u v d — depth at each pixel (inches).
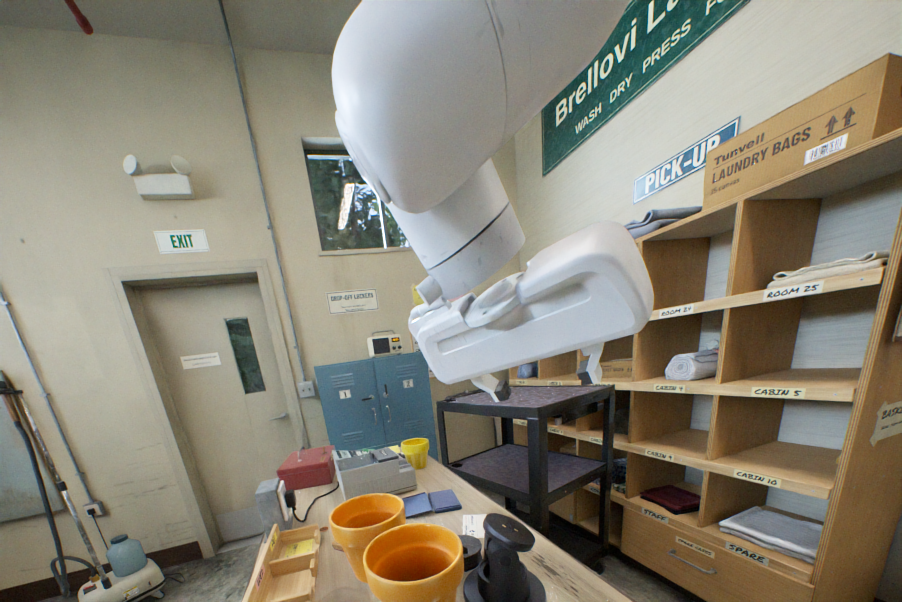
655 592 62.18
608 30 5.33
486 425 117.66
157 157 75.93
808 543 44.52
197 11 67.46
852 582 44.08
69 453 83.06
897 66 31.63
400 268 97.00
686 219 46.87
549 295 9.26
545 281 8.55
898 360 35.00
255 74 77.63
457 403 62.66
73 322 78.25
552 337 10.11
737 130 51.61
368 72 4.65
